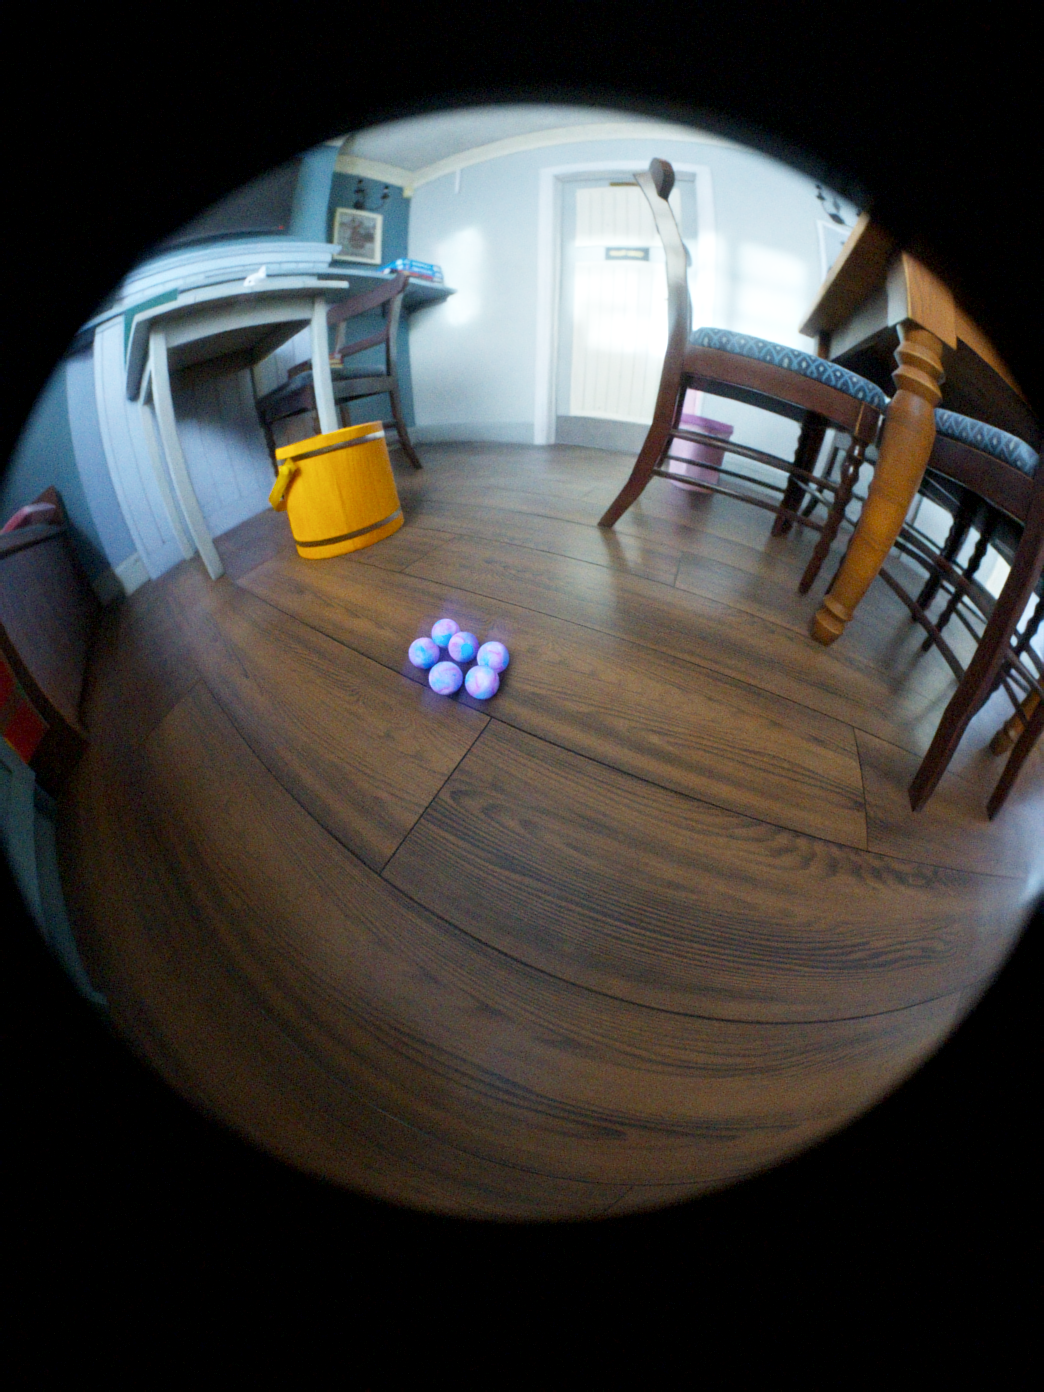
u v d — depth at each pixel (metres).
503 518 0.730
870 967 0.099
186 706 0.309
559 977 0.163
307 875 0.199
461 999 0.147
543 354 1.352
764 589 0.544
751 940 0.163
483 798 0.266
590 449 1.687
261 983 0.117
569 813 0.258
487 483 0.987
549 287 1.022
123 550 0.543
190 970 0.092
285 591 0.515
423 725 0.319
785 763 0.280
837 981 0.107
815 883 0.184
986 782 0.169
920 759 0.249
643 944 0.177
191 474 0.662
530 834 0.244
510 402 1.656
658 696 0.350
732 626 0.449
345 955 0.158
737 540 0.726
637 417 1.501
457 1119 0.066
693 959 0.162
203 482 0.727
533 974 0.164
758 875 0.203
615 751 0.301
